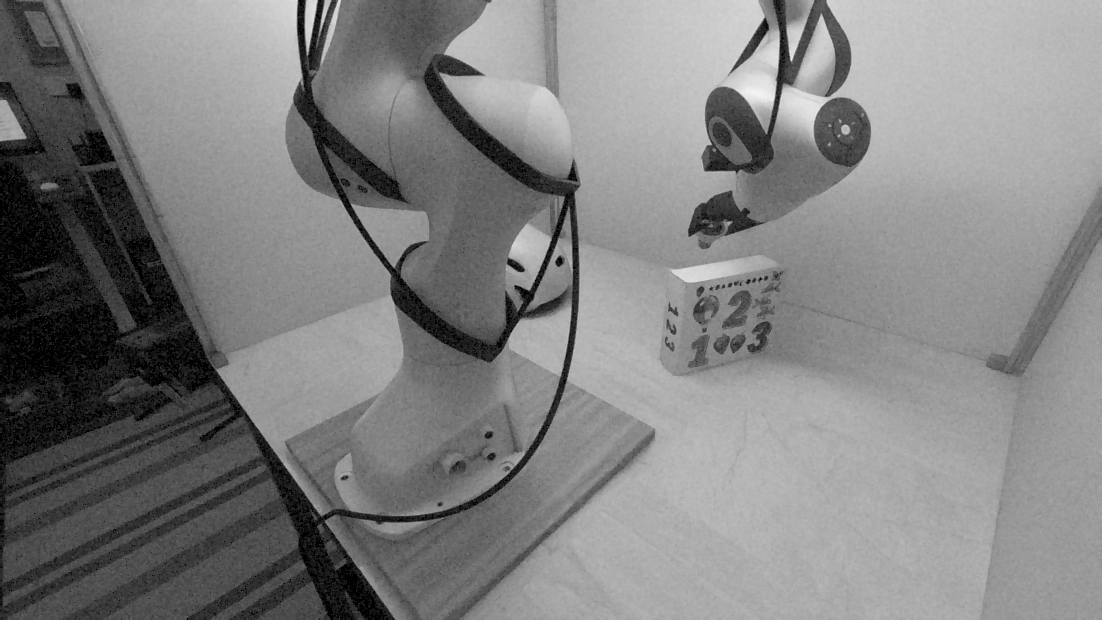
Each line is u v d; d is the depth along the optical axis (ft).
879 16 2.138
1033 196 2.009
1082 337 1.504
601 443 1.821
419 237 3.166
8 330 8.433
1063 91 1.845
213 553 4.488
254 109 2.279
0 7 7.438
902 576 1.390
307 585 4.194
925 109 2.146
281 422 2.043
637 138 3.230
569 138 1.220
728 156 1.883
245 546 4.546
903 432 1.912
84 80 1.808
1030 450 1.521
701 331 2.202
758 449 1.846
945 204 2.221
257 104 2.281
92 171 8.038
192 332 5.875
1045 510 1.163
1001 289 2.194
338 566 4.346
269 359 2.480
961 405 2.049
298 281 2.689
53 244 6.148
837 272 2.660
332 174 1.243
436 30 1.233
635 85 3.095
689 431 1.942
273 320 2.659
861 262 2.557
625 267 3.459
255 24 2.178
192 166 2.179
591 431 1.880
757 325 2.316
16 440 5.779
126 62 1.919
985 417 1.979
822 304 2.782
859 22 2.194
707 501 1.637
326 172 1.283
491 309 1.486
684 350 2.221
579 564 1.444
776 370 2.302
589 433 1.871
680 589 1.370
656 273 3.352
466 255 1.308
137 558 4.459
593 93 3.341
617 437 1.848
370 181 1.234
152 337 5.512
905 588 1.359
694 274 2.122
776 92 1.410
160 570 4.348
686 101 2.899
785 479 1.714
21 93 7.867
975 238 2.191
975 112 2.037
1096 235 1.881
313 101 1.204
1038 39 1.841
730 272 2.133
